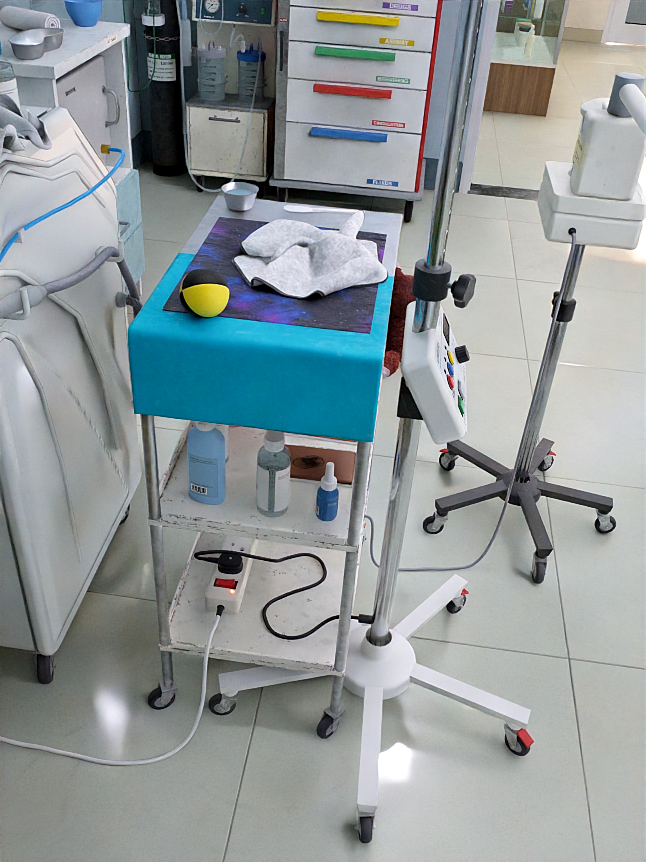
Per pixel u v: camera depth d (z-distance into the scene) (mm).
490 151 4415
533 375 2578
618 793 1450
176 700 1555
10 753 1447
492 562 1900
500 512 2043
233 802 1398
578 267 1643
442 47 3522
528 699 1601
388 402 2410
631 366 2658
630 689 1633
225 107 3391
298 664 1417
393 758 1482
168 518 1258
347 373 1060
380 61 3119
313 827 1371
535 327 2834
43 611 1408
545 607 1797
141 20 3616
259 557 1547
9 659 1608
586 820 1406
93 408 1527
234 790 1416
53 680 1575
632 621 1778
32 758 1442
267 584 1570
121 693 1560
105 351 1535
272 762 1463
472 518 2020
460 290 1052
